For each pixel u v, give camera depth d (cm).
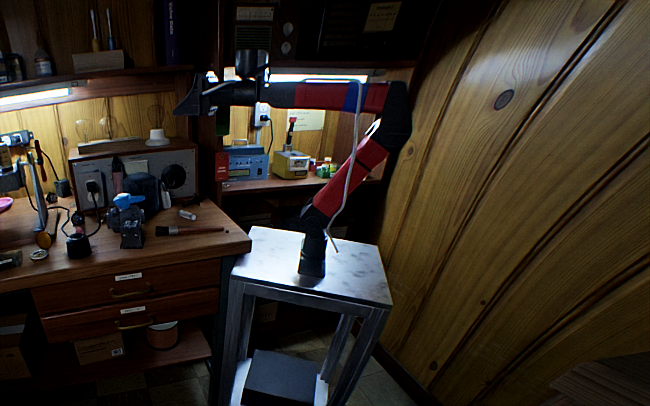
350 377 83.1
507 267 85.4
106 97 116.3
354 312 71.8
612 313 70.2
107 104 117.9
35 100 110.2
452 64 89.9
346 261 82.3
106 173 101.2
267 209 124.9
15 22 96.0
